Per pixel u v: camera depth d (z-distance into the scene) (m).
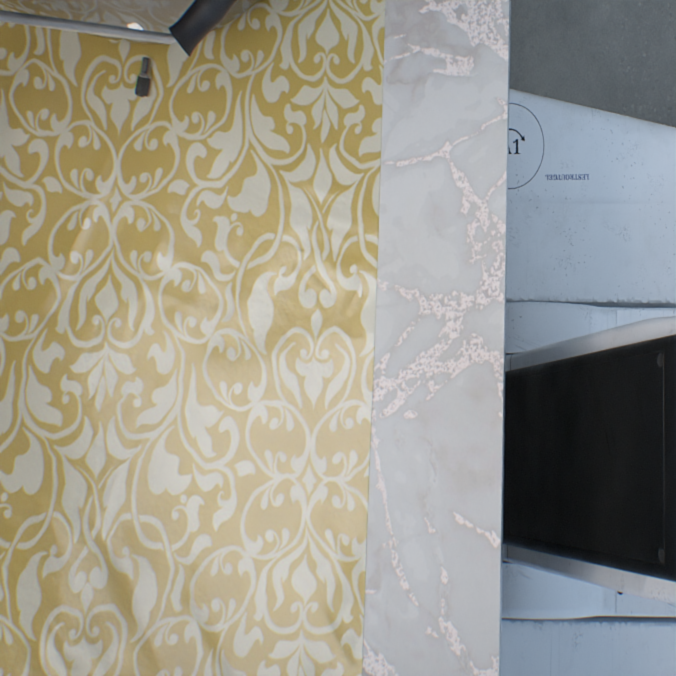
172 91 0.590
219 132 0.587
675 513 0.558
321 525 0.556
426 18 0.597
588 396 0.671
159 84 0.590
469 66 0.593
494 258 0.577
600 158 0.948
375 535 0.556
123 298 0.573
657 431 0.582
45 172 0.583
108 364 0.568
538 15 1.364
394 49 0.594
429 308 0.573
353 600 0.551
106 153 0.585
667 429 0.571
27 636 0.548
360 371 0.568
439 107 0.590
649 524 0.584
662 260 0.935
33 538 0.555
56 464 0.561
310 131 0.587
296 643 0.548
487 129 0.588
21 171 0.584
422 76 0.592
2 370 0.568
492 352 0.570
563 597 0.811
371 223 0.579
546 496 0.725
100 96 0.590
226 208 0.581
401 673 0.546
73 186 0.582
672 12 1.365
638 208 0.942
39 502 0.558
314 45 0.594
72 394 0.566
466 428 0.564
